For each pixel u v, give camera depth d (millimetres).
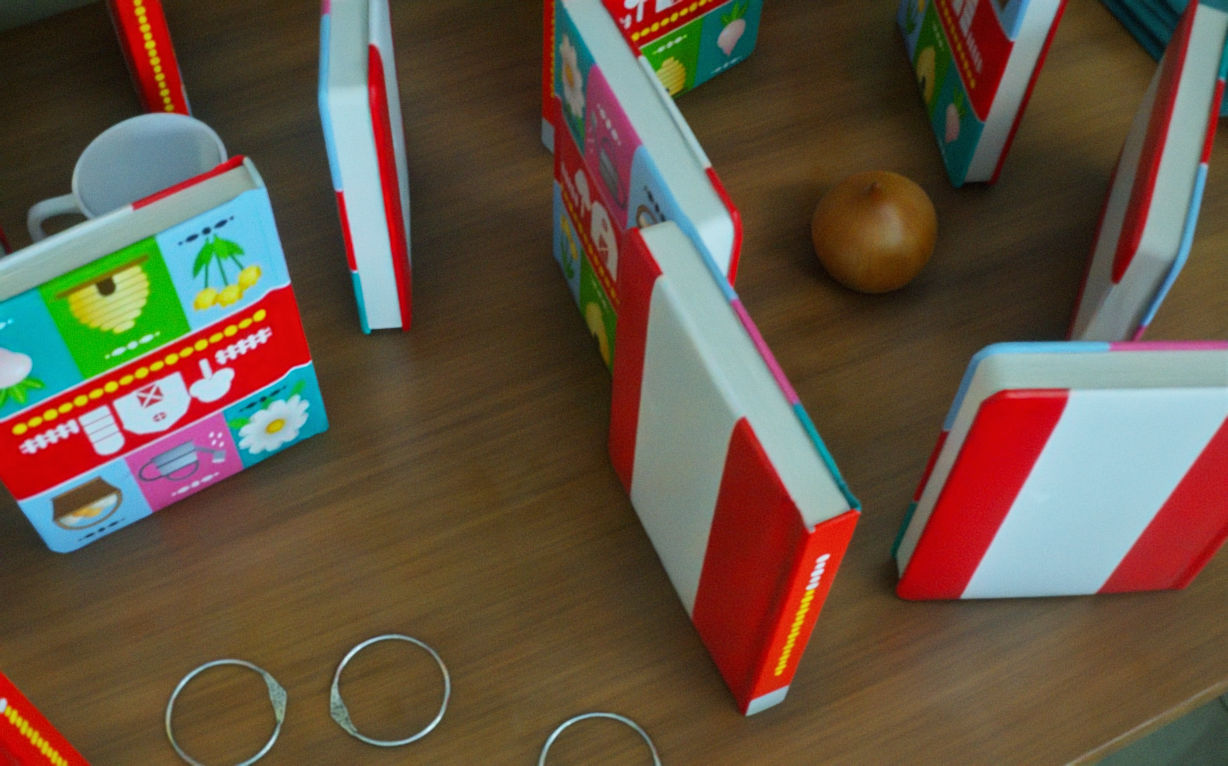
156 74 806
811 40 956
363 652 706
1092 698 700
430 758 677
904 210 792
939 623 722
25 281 581
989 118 827
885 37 960
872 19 969
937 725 691
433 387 794
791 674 663
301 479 760
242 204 606
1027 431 578
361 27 668
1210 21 744
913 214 794
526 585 729
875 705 697
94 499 703
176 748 673
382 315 795
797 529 531
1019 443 587
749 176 886
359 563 733
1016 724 692
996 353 573
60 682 692
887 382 803
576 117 695
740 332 572
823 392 798
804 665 708
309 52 939
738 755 681
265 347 688
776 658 631
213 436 718
